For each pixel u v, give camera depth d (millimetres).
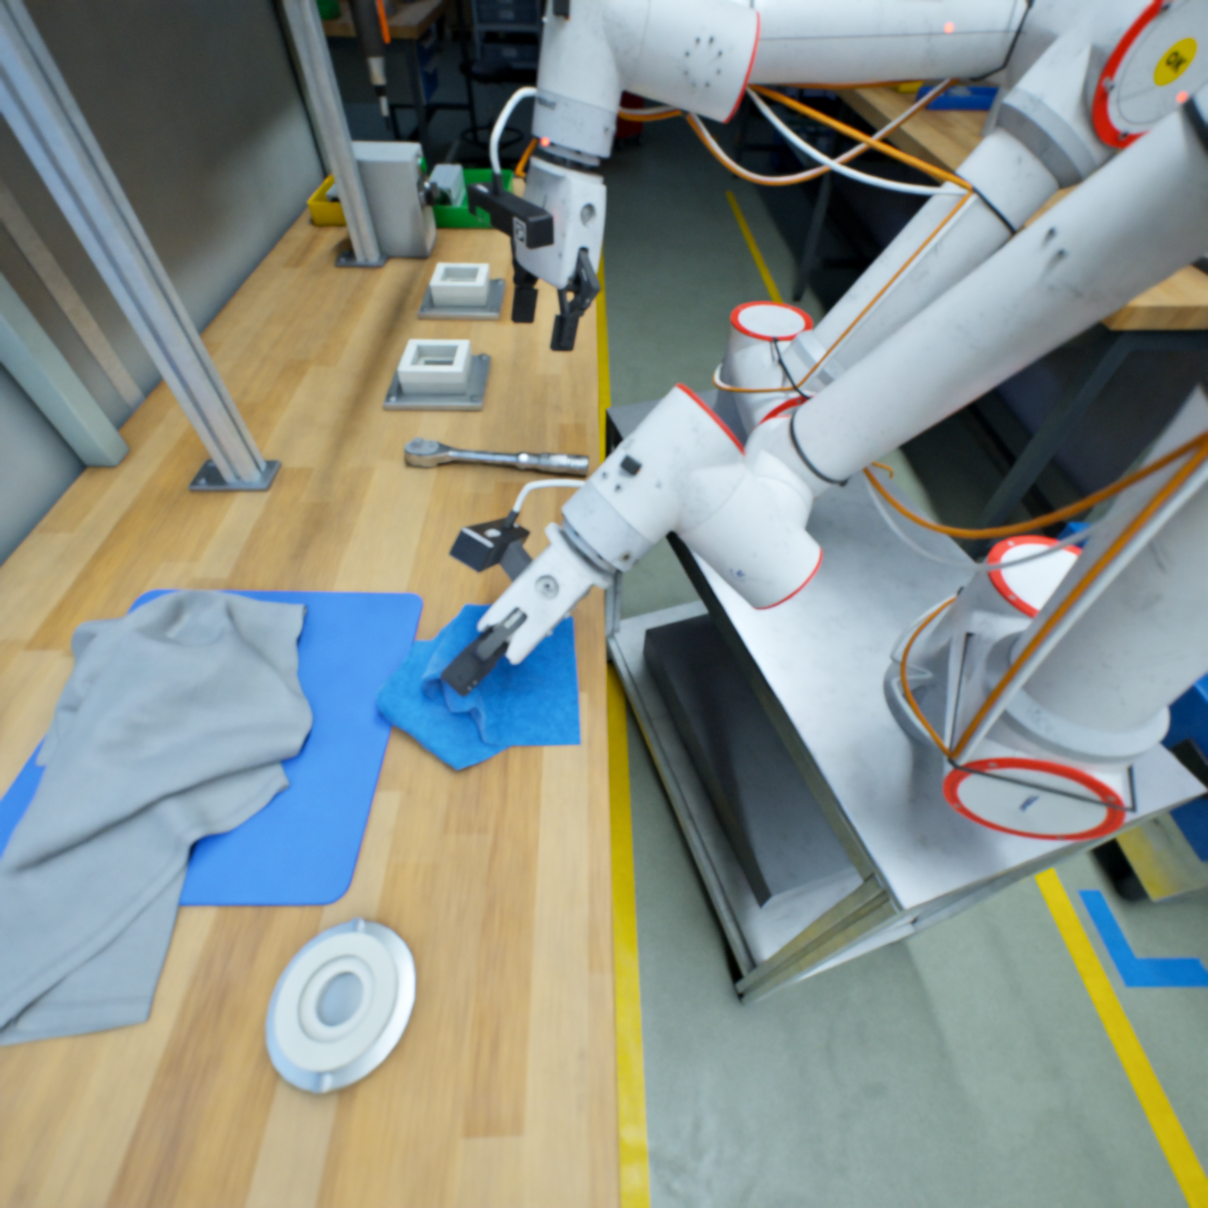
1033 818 486
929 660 646
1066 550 571
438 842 505
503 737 563
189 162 1043
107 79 872
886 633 772
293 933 460
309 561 709
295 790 527
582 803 528
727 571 501
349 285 1186
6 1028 420
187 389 694
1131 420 2007
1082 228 352
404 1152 383
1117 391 2060
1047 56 564
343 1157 382
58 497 779
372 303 1139
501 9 5948
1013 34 619
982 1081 1113
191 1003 431
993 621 542
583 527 472
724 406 941
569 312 653
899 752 666
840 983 1205
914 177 3321
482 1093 402
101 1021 420
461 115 5489
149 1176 376
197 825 487
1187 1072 1132
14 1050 414
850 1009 1177
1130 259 345
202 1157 381
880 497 946
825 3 598
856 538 885
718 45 534
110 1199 369
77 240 814
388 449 851
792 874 1095
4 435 710
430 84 3613
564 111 553
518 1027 425
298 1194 371
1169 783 650
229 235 1153
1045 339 391
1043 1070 1126
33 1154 382
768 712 747
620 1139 1050
